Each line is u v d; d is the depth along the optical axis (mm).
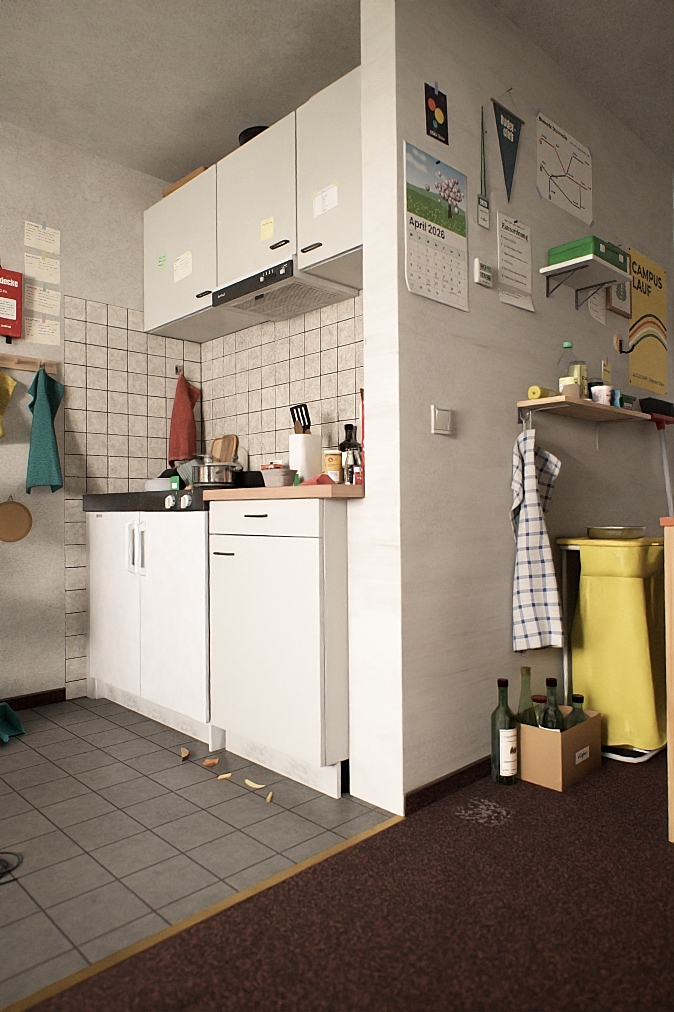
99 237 3066
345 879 1496
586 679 2238
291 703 1964
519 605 2120
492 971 1196
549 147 2402
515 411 2220
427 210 1910
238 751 2257
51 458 2795
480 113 2105
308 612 1911
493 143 2154
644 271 2974
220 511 2233
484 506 2087
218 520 2241
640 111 2756
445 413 1935
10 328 2759
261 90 2596
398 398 1814
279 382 2970
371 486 1884
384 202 1852
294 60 2424
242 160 2633
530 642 2085
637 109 2742
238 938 1294
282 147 2453
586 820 1767
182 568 2385
